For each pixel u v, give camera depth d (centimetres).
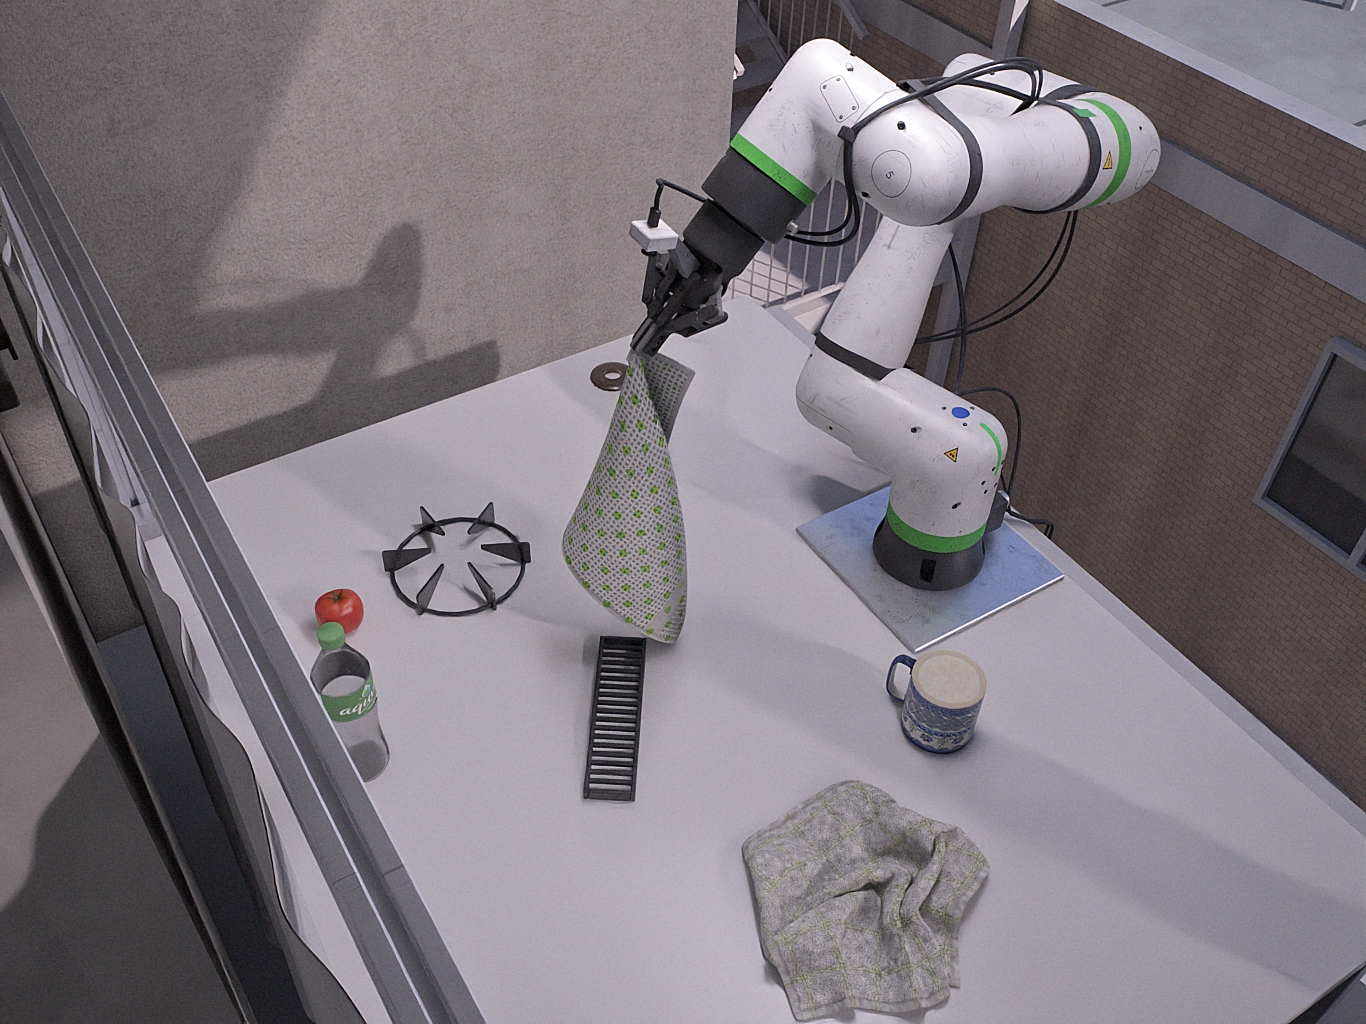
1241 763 156.5
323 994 70.7
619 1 240.9
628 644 168.1
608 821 149.5
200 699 79.3
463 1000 65.2
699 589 176.1
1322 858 147.2
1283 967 137.6
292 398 255.0
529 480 191.5
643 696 162.7
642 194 272.9
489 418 201.7
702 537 183.3
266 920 133.7
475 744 157.1
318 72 216.9
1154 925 140.9
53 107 197.0
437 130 236.2
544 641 169.1
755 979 135.9
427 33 223.5
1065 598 175.7
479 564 179.0
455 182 245.3
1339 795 153.7
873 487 191.3
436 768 154.5
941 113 120.6
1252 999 135.0
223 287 231.7
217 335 237.0
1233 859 147.0
